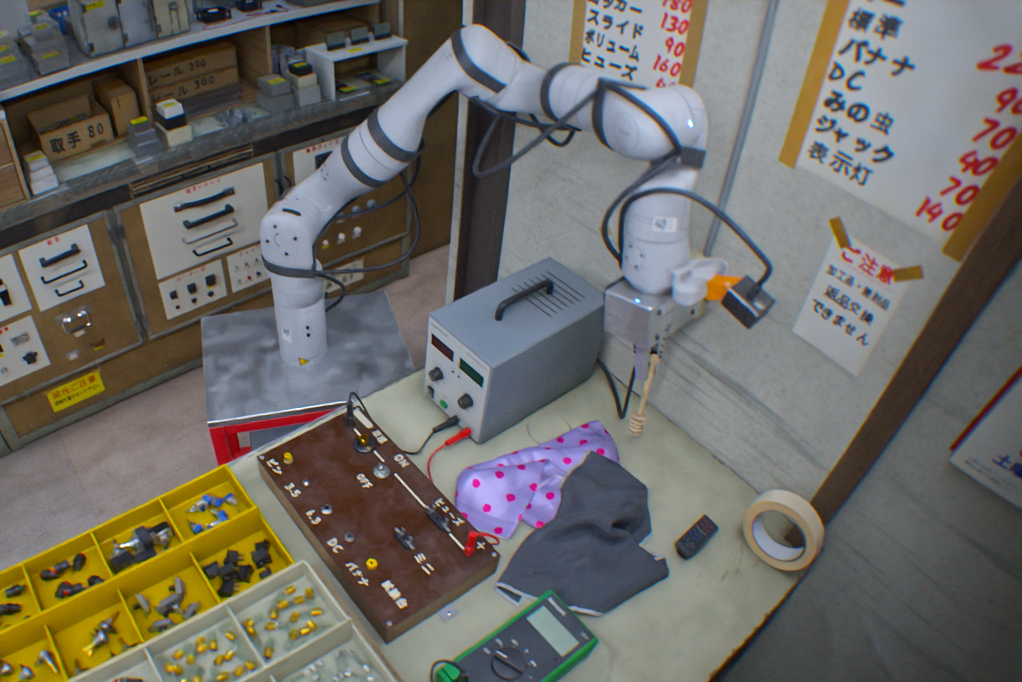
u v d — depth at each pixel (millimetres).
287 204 1119
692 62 712
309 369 1307
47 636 764
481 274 1256
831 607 796
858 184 592
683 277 660
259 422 1243
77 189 1667
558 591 783
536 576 800
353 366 1307
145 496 1876
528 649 696
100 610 791
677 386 944
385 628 730
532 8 888
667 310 701
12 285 1698
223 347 1365
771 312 755
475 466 922
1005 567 568
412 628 767
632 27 763
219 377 1303
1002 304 501
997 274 469
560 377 982
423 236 2602
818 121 605
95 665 734
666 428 963
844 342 672
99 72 1926
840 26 539
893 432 611
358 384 1272
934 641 662
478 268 1256
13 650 744
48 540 1771
